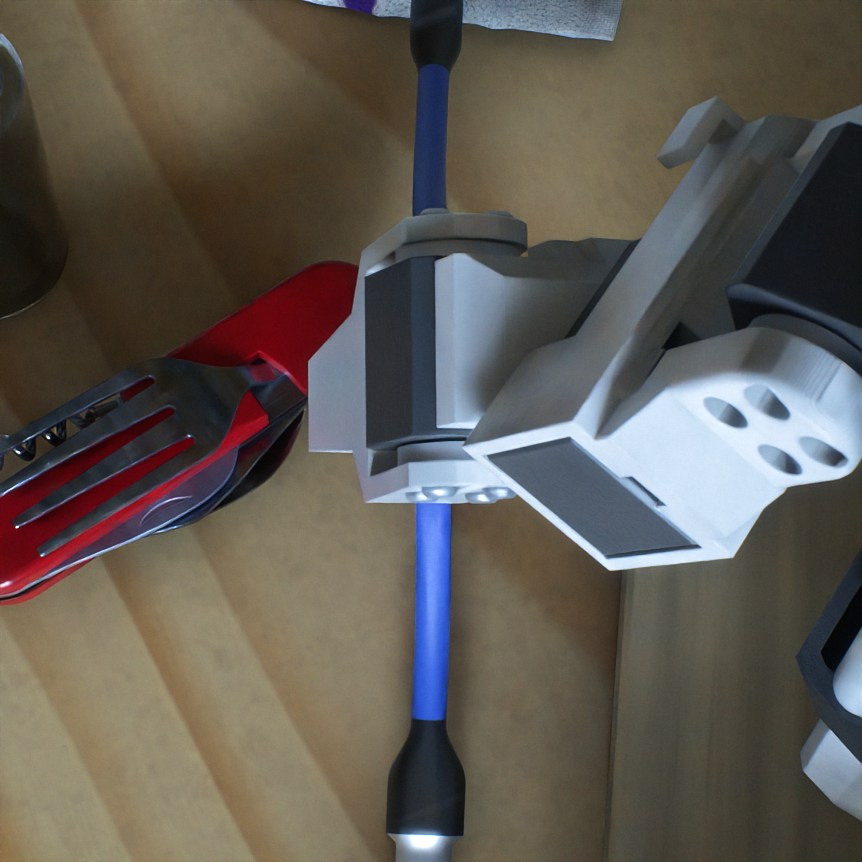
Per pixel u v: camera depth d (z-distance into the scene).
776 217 0.303
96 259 0.503
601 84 0.522
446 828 0.441
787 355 0.291
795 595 0.460
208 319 0.498
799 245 0.297
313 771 0.461
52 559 0.455
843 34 0.529
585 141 0.517
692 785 0.445
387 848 0.455
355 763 0.462
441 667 0.445
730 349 0.297
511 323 0.352
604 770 0.462
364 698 0.467
